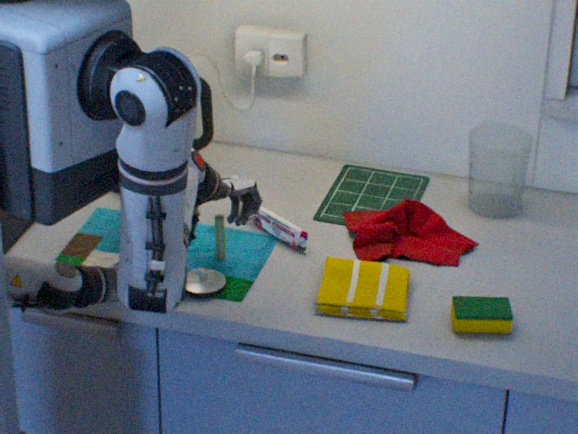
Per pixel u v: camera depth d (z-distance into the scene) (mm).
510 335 2250
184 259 2000
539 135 2652
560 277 2412
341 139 2772
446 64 2636
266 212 2510
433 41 2621
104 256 2439
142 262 1870
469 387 2222
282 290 2356
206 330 2293
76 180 1791
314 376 2296
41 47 1664
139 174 1770
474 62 2619
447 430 2274
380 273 2352
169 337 2340
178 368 2366
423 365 2208
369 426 2313
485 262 2451
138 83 1687
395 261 2448
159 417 2434
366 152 2771
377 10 2623
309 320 2277
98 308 2333
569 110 2586
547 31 2551
